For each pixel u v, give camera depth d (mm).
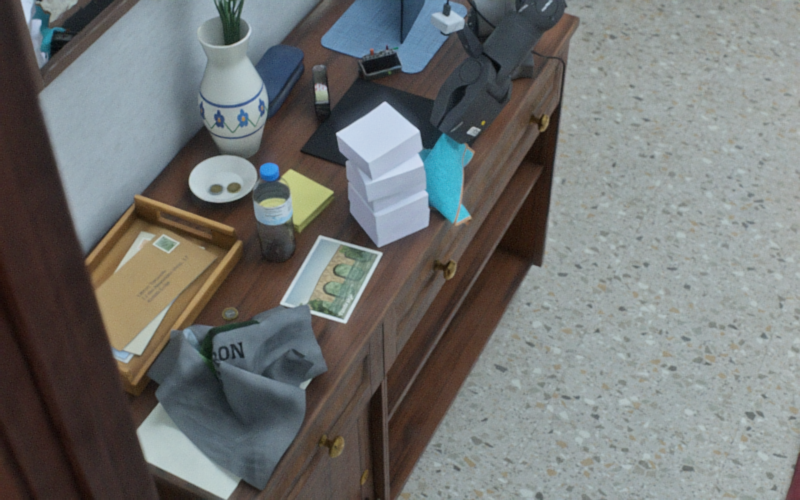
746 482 2494
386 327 1851
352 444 1967
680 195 3074
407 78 2138
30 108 652
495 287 2706
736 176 3123
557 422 2600
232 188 1934
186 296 1785
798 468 2505
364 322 1761
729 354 2726
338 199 1932
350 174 1845
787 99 3338
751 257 2929
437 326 2245
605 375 2686
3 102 629
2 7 601
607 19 3581
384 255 1850
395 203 1822
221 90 1877
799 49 3495
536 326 2781
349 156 1787
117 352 1709
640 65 3433
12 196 646
